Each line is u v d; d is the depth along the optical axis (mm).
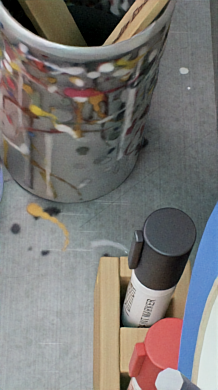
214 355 237
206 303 230
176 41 625
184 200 574
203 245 237
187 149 590
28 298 539
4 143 539
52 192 553
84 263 551
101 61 435
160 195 575
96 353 499
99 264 501
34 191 561
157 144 590
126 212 568
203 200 575
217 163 587
